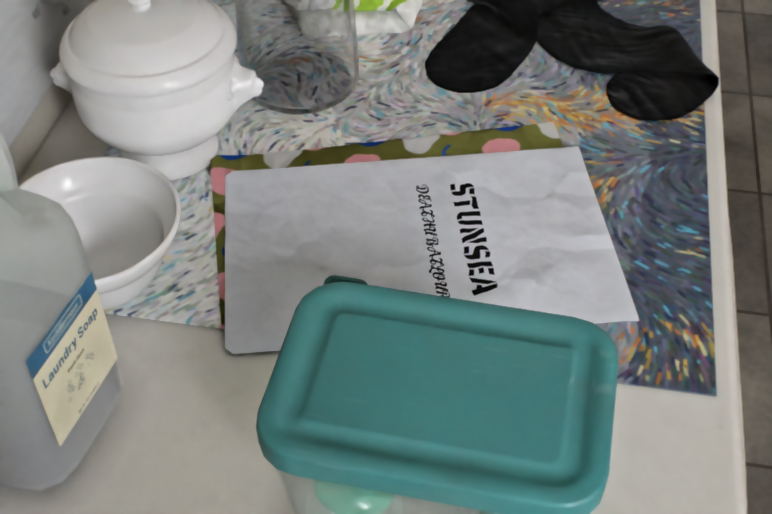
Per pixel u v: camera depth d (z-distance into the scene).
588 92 0.870
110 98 0.720
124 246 0.737
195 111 0.736
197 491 0.613
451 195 0.781
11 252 0.506
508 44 0.914
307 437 0.528
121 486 0.616
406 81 0.882
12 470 0.588
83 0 0.898
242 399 0.659
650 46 0.904
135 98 0.716
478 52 0.906
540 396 0.542
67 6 0.876
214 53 0.727
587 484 0.505
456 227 0.757
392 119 0.847
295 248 0.743
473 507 0.512
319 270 0.729
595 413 0.533
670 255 0.740
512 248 0.742
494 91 0.871
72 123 0.849
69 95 0.873
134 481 0.618
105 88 0.710
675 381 0.664
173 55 0.712
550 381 0.549
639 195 0.783
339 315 0.581
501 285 0.718
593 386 0.547
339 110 0.855
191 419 0.648
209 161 0.808
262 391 0.663
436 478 0.508
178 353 0.684
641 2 0.962
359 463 0.514
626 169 0.803
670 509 0.603
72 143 0.832
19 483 0.597
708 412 0.650
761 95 2.361
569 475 0.511
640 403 0.655
